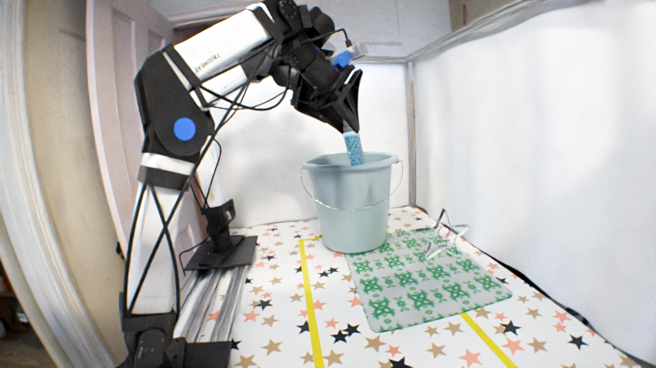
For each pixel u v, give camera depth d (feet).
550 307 1.415
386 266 2.242
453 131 2.611
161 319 0.903
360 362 1.292
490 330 1.364
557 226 1.468
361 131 3.446
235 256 2.383
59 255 2.110
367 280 2.062
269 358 1.347
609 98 1.016
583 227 1.276
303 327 1.601
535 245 1.694
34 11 1.664
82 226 2.654
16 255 1.943
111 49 2.757
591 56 1.055
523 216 1.822
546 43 1.311
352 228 2.391
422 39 5.577
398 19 5.382
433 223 3.083
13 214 1.717
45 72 2.012
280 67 1.966
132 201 3.292
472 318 1.496
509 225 1.969
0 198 1.659
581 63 1.126
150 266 0.903
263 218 3.520
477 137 2.221
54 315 2.024
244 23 1.080
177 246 4.536
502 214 2.036
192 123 0.925
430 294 1.792
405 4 5.317
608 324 1.022
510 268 4.270
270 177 3.423
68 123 2.480
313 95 1.621
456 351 1.267
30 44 1.718
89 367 2.263
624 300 0.941
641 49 0.745
